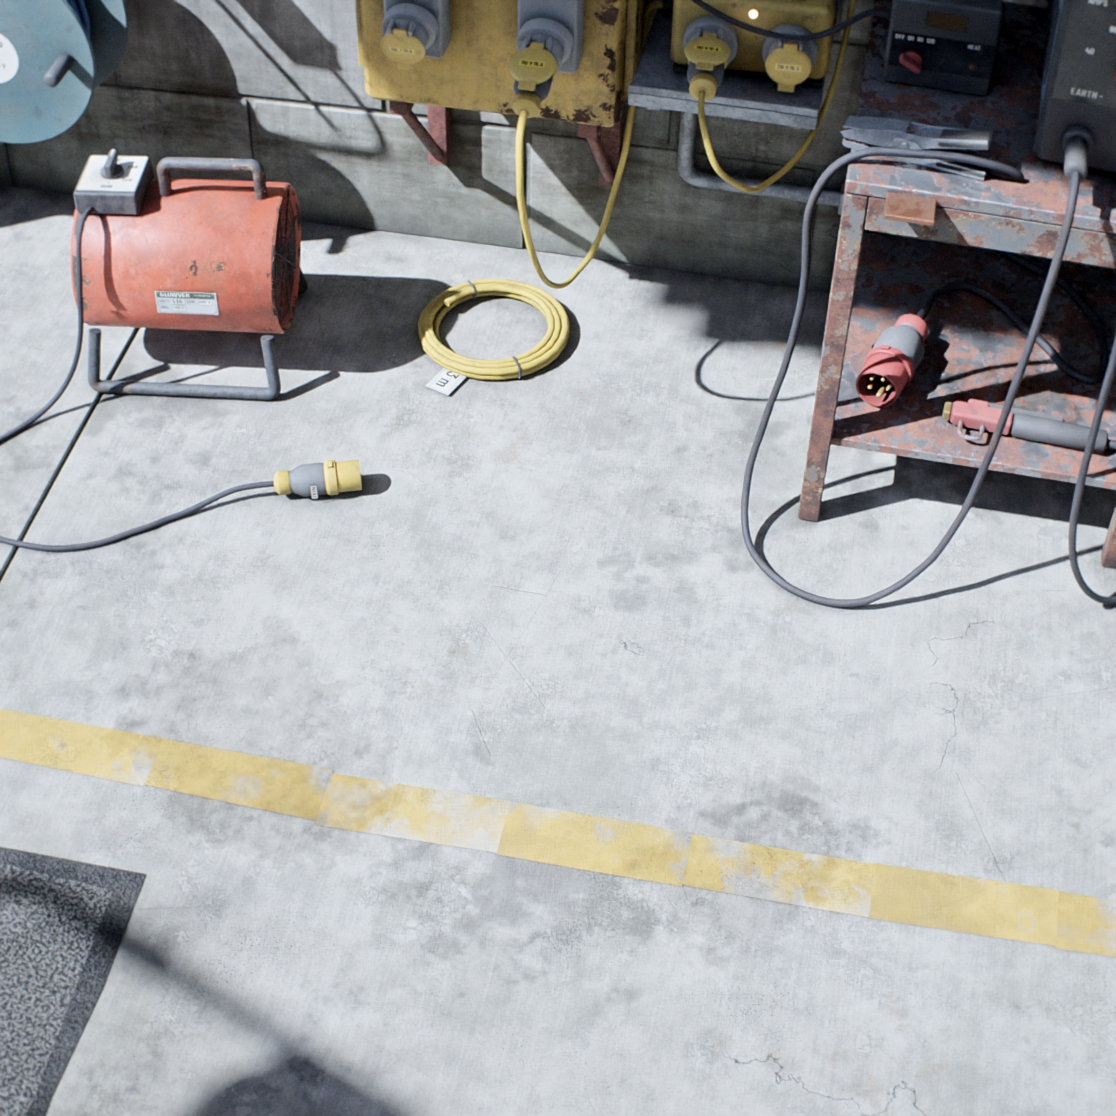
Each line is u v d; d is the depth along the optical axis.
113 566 2.578
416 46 2.413
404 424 2.783
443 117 2.877
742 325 2.952
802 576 2.587
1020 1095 2.048
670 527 2.647
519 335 2.926
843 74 2.717
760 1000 2.132
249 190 2.709
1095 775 2.359
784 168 2.472
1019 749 2.387
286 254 2.794
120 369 2.859
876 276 2.794
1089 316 2.732
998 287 2.784
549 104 2.563
